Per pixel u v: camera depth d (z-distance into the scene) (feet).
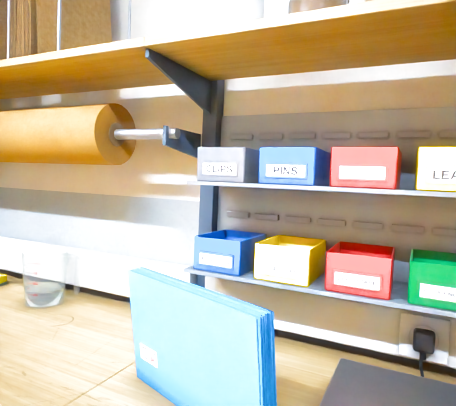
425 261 2.510
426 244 2.550
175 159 3.506
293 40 2.167
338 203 2.796
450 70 2.531
